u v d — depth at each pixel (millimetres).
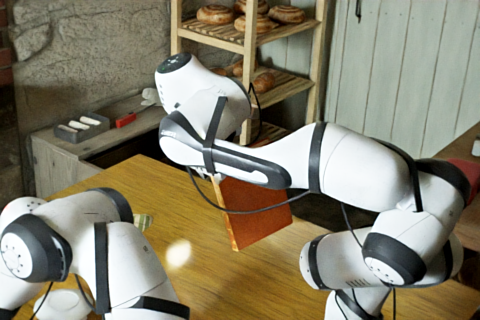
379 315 1546
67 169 2867
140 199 2339
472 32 3265
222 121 1229
